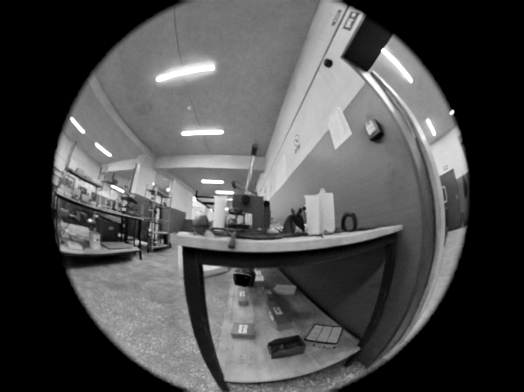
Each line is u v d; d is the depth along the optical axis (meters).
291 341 0.397
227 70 1.581
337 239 0.273
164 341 0.322
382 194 0.472
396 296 0.233
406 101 1.124
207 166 4.317
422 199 0.232
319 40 0.645
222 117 2.777
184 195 7.446
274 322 0.606
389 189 0.427
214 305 1.098
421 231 0.223
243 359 0.272
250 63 1.472
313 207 0.507
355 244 0.297
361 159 0.619
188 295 0.220
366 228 0.394
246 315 0.717
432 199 0.254
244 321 0.636
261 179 5.442
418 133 0.308
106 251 0.945
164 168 4.173
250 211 0.673
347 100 0.643
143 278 1.172
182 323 0.636
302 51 1.106
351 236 0.279
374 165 0.522
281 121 2.488
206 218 0.356
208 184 7.636
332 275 0.778
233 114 2.707
